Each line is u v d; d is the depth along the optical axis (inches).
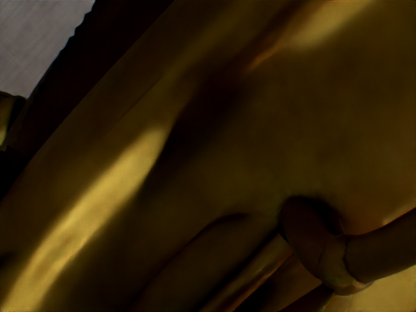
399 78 4.21
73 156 4.78
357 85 4.28
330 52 4.34
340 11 4.30
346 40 4.31
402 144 4.22
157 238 4.78
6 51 14.51
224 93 4.51
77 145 4.78
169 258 4.75
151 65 4.56
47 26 14.66
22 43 14.58
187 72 4.46
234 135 4.56
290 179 4.43
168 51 4.51
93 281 5.00
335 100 4.33
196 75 4.45
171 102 4.52
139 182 4.77
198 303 4.60
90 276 5.00
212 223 4.62
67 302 5.10
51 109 5.53
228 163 4.58
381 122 4.24
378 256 3.79
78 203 4.81
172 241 4.74
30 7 14.50
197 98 4.51
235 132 4.56
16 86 14.69
